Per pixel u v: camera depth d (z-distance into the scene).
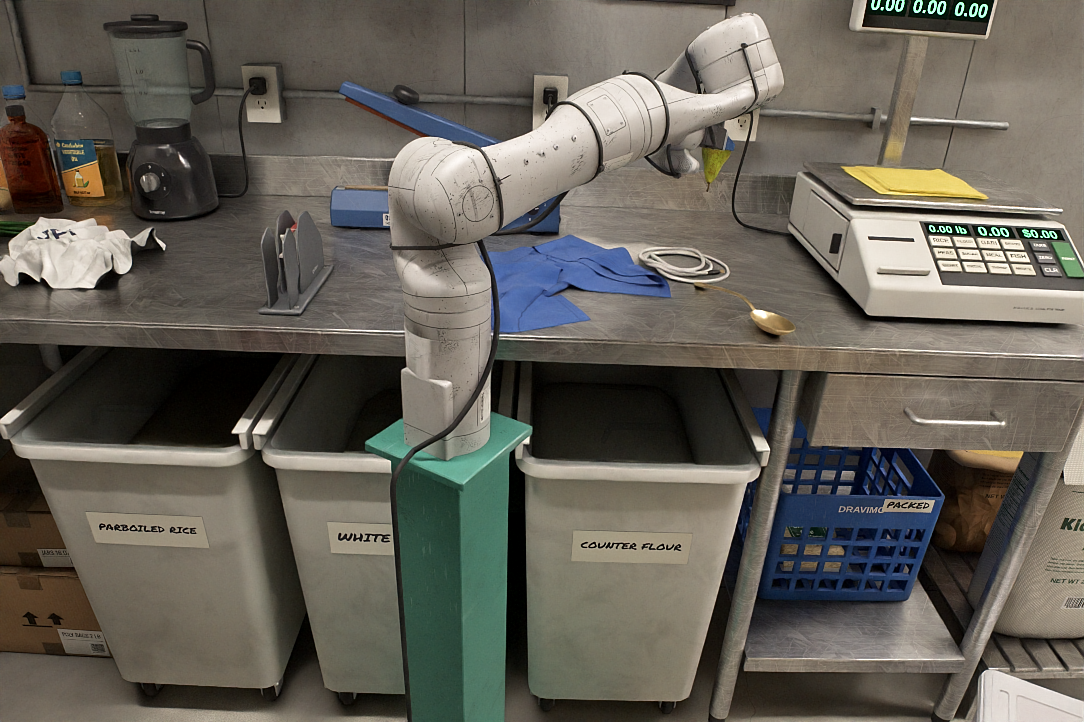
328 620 1.368
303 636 1.712
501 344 1.094
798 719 1.565
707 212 1.697
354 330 1.084
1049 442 1.178
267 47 1.575
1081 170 1.692
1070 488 1.391
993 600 1.381
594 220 1.606
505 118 1.644
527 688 1.613
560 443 1.638
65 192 1.659
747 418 1.263
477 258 0.796
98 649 1.609
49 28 1.552
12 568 1.525
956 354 1.103
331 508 1.237
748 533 1.318
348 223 1.482
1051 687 1.650
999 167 1.690
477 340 0.786
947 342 1.127
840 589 1.547
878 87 1.612
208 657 1.421
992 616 1.395
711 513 1.242
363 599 1.341
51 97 1.617
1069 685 1.656
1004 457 1.681
